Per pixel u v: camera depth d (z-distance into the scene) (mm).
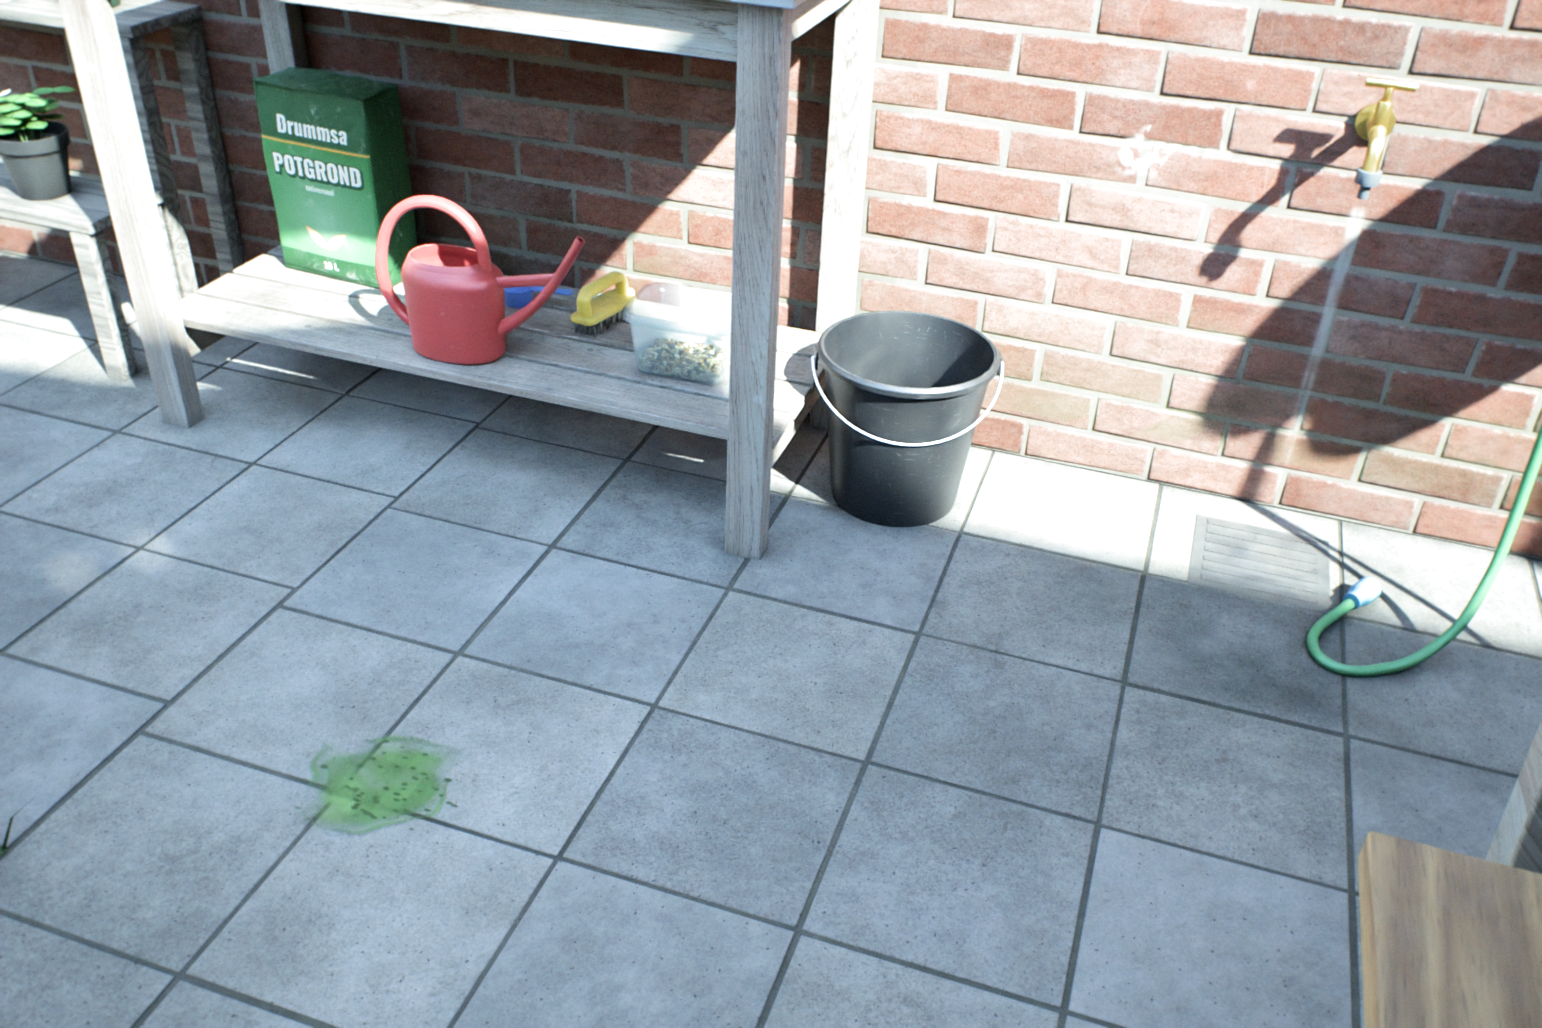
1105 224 2171
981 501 2302
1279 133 2013
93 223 2369
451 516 2195
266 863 1565
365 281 2463
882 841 1634
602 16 1750
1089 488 2354
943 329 2266
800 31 1811
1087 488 2353
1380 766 1784
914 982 1464
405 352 2253
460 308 2159
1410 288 2068
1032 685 1894
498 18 1799
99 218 2382
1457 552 2230
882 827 1654
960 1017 1429
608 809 1660
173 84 2636
